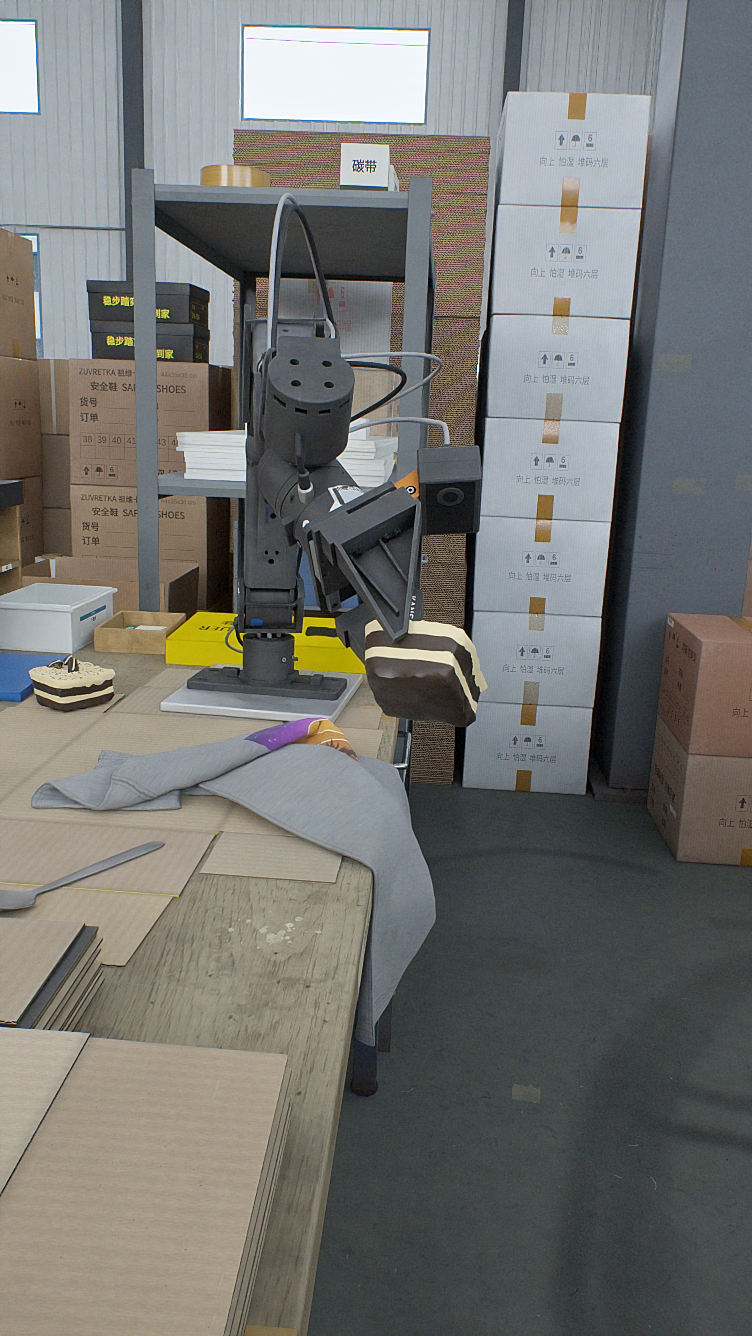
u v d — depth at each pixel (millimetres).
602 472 3024
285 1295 414
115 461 3166
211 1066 489
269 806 876
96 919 706
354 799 882
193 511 3190
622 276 2888
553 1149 1665
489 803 3165
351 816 864
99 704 1215
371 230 1811
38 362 3572
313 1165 486
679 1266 1442
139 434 1652
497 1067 1871
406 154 2869
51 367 3573
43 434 3635
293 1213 457
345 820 859
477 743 3251
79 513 3211
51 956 580
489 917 2437
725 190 2823
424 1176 1594
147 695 1262
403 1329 1324
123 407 3125
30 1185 410
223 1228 392
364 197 1549
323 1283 1389
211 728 1141
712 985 2179
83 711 1185
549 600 3127
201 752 931
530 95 2791
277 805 875
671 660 2950
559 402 2984
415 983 2139
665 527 3055
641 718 3202
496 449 3028
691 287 2889
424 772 3304
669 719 2942
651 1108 1776
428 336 2423
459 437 3048
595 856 2808
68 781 907
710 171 2813
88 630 1521
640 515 3051
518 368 2967
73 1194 406
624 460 3294
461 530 785
